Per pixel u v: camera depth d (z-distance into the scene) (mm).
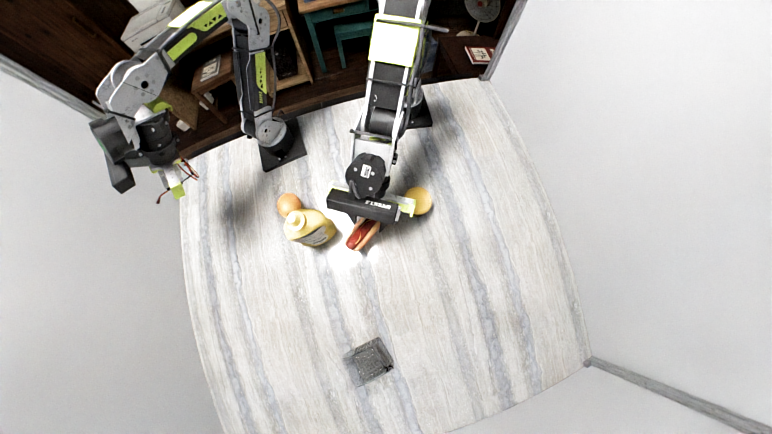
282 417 484
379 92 355
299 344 538
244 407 485
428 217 619
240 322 546
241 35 366
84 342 240
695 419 201
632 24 237
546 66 469
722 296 197
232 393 493
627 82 290
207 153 668
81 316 250
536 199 632
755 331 153
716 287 205
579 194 503
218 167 654
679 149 237
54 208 242
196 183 642
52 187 242
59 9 596
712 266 211
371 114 411
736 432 148
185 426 362
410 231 610
